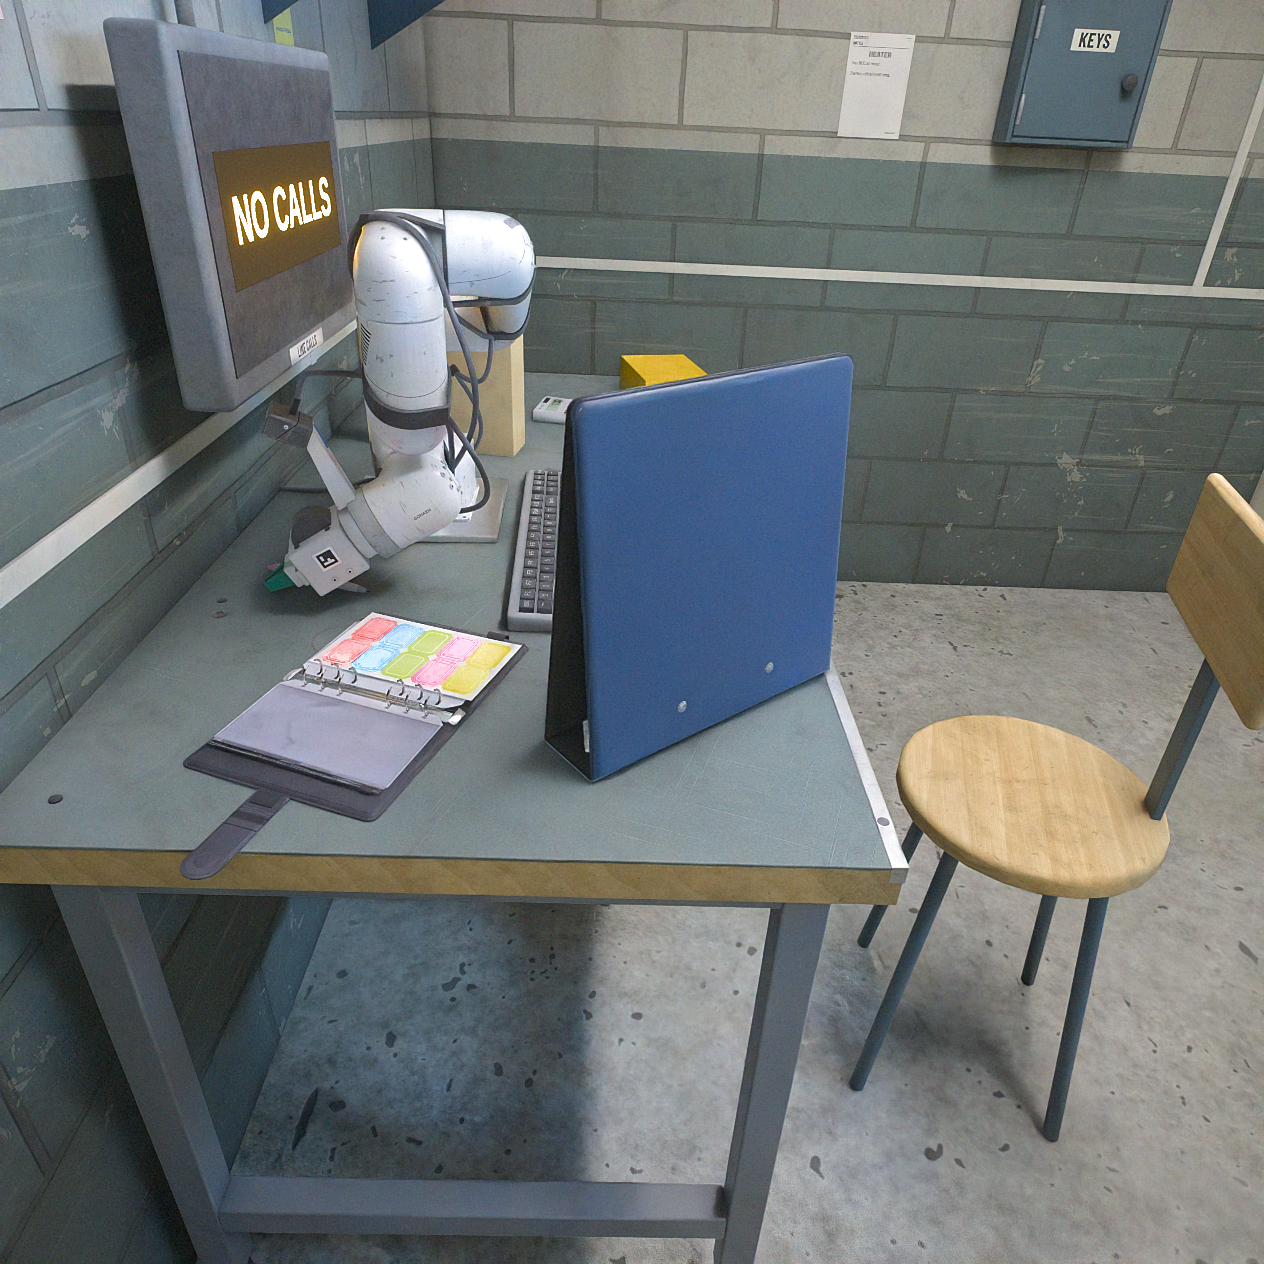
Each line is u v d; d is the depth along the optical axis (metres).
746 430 0.706
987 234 2.249
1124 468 2.563
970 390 2.447
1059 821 1.090
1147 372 2.426
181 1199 0.938
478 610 0.978
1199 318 2.356
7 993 0.712
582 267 2.276
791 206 2.213
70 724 0.772
